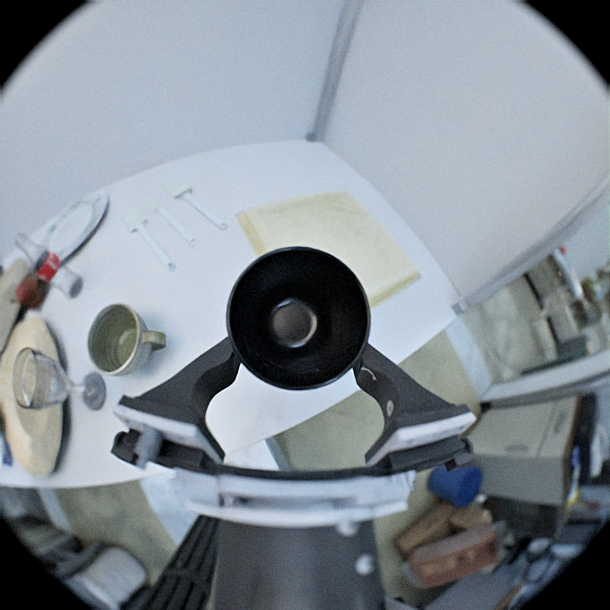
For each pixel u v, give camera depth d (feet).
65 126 0.503
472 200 0.983
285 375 0.409
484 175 0.826
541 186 0.527
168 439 0.205
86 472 0.437
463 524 1.592
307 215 1.299
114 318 0.731
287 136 1.899
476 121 0.668
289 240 1.177
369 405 3.340
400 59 0.751
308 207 1.339
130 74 0.560
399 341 1.084
